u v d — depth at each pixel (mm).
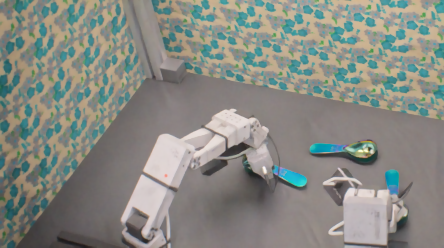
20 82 1249
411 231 1254
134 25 1508
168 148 1094
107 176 1410
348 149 1388
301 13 1383
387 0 1294
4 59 1206
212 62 1559
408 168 1354
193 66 1589
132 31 1523
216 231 1292
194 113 1512
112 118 1517
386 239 942
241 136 1188
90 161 1443
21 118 1267
